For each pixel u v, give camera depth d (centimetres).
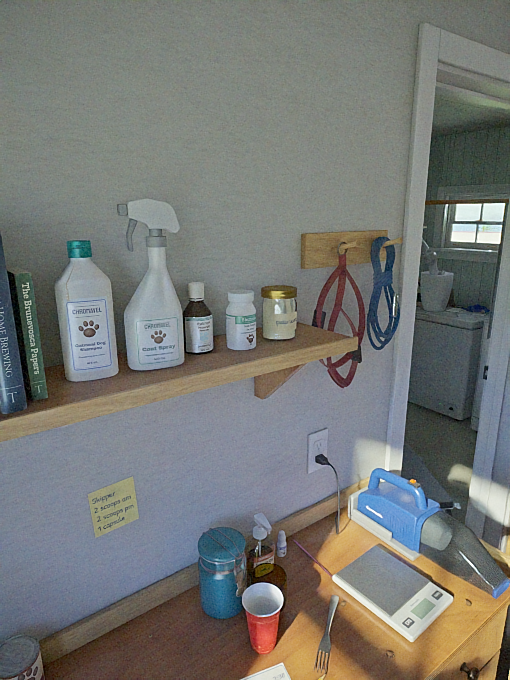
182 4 78.0
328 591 104.2
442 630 94.3
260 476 113.1
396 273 127.5
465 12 121.3
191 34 80.0
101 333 69.8
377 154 113.2
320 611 99.0
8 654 78.4
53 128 70.6
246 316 84.0
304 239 103.3
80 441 83.9
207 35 81.7
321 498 129.1
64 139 71.8
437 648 90.5
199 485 102.4
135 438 90.4
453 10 118.3
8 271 61.6
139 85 76.7
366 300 122.4
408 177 121.1
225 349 86.4
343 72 101.5
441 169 414.2
